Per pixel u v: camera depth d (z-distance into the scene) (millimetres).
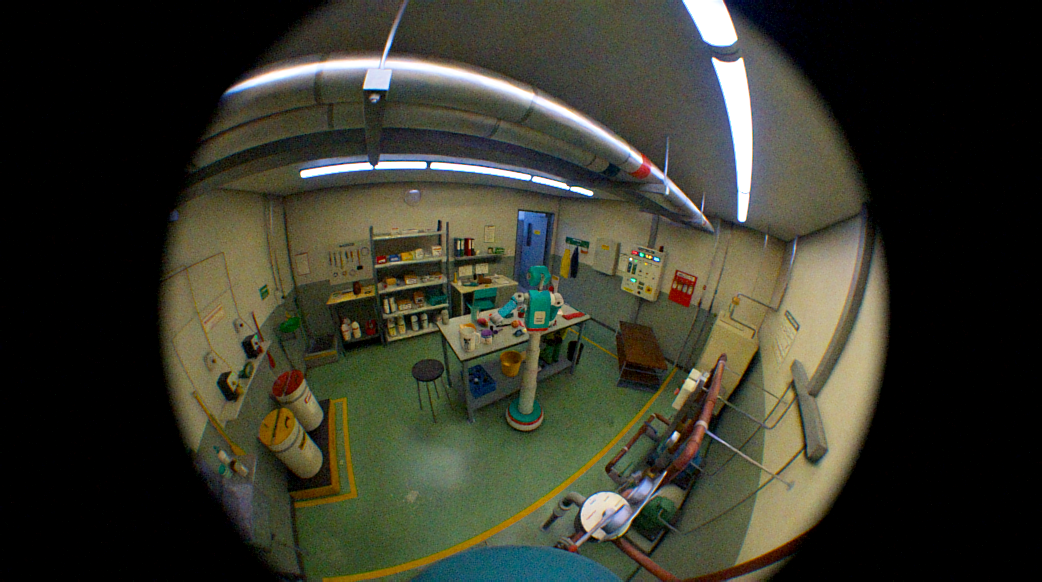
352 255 2590
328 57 101
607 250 3741
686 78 269
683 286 2811
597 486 1453
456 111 407
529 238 5685
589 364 3122
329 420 1497
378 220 2665
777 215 879
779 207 732
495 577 244
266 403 954
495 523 1138
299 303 2210
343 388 2065
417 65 205
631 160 643
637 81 372
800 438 312
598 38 238
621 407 2343
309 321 2420
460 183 3193
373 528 847
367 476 1239
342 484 1071
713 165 752
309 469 894
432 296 3614
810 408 306
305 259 2126
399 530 913
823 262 489
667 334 3183
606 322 4215
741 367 1617
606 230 3804
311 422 1286
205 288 390
